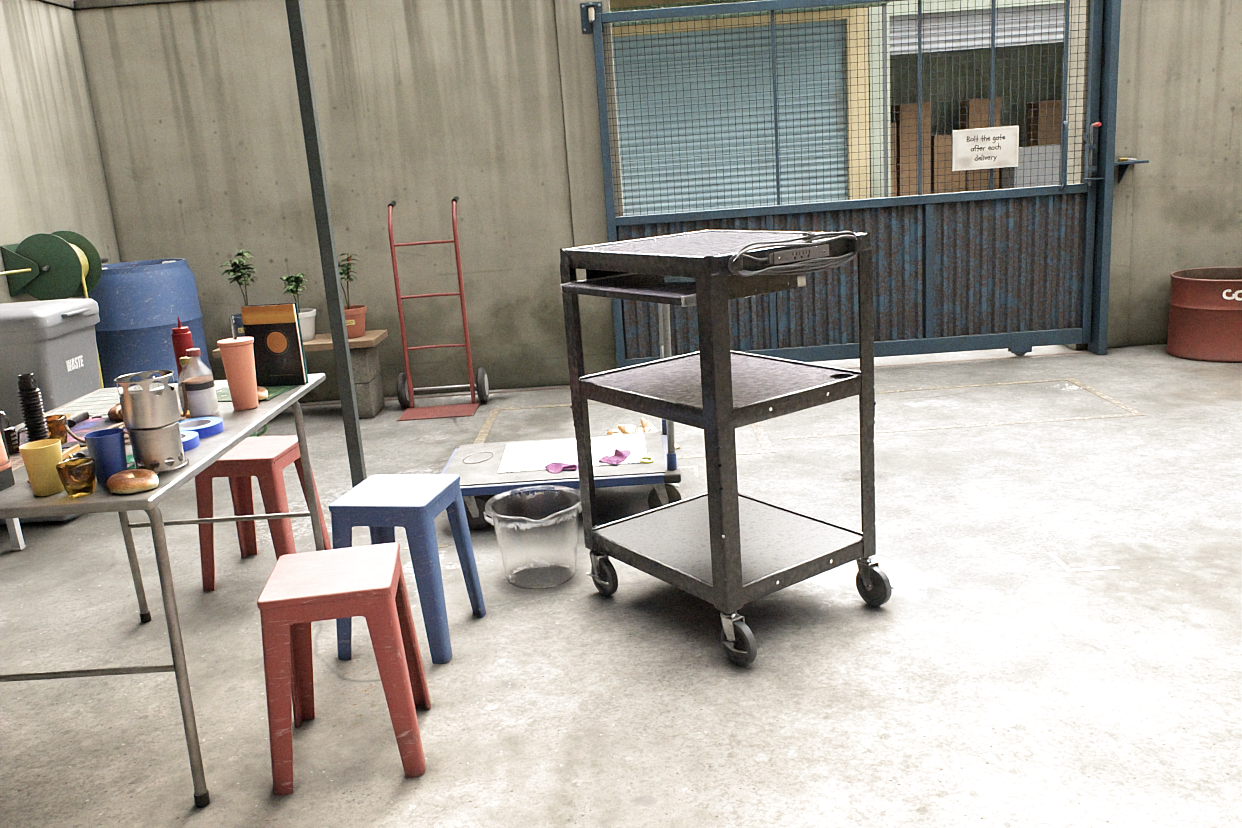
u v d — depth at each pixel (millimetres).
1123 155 5851
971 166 5780
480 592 3090
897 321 6020
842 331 6027
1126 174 5876
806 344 6047
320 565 2376
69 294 4980
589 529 3154
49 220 5345
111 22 5742
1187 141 5849
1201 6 5679
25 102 5201
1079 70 5811
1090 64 5670
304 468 3092
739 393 2760
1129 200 5910
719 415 2543
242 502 3697
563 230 5994
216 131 5877
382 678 2261
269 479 3352
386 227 5998
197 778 2238
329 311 3994
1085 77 5754
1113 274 6010
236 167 5924
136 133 5883
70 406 2913
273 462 3351
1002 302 5996
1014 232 5898
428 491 2864
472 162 5907
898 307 6007
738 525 2640
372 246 6024
